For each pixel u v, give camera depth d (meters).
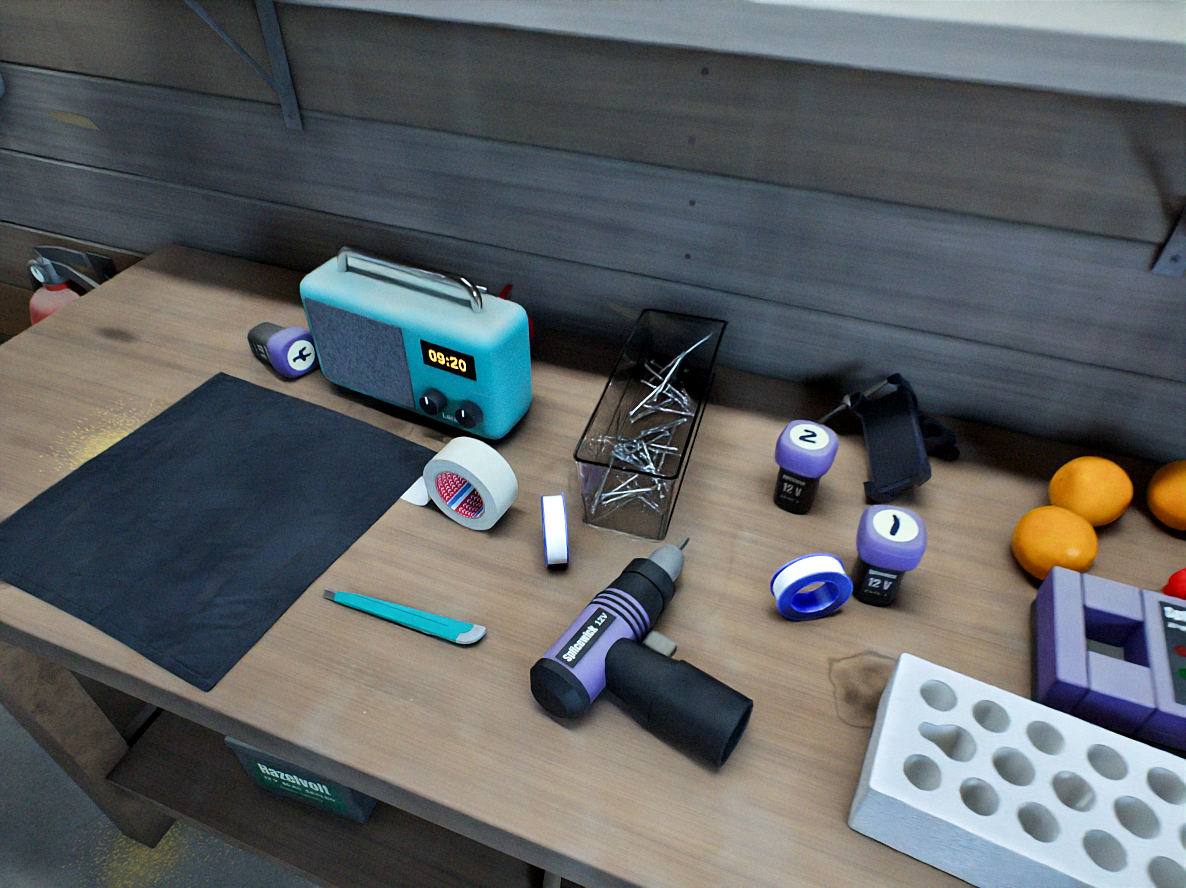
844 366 0.950
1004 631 0.711
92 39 1.056
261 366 1.002
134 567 0.757
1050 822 0.530
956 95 0.730
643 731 0.637
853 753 0.625
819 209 0.843
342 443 0.891
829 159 0.807
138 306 1.105
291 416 0.927
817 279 0.894
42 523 0.799
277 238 1.161
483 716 0.646
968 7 0.546
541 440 0.900
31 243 1.386
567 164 0.917
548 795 0.598
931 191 0.790
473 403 0.839
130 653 0.689
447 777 0.608
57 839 1.418
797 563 0.689
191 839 1.419
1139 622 0.646
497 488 0.752
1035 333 0.842
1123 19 0.525
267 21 0.937
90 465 0.862
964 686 0.595
